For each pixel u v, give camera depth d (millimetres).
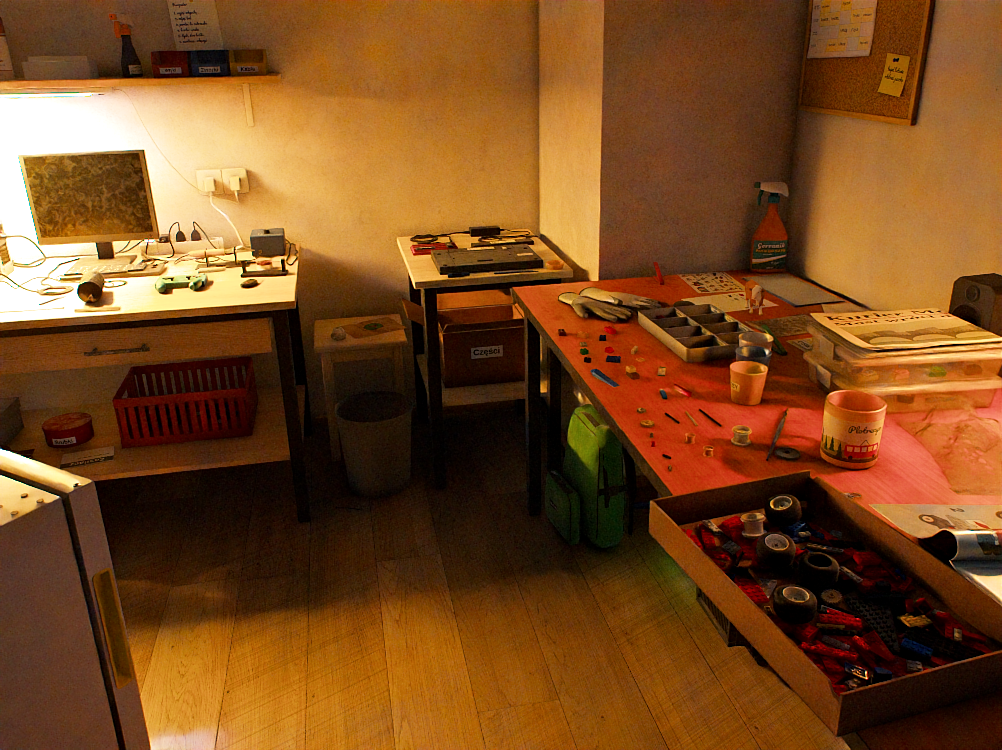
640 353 1980
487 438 3273
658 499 1254
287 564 2522
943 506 1243
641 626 2224
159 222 3030
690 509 1279
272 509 2818
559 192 2966
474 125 3120
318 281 3212
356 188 3118
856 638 1015
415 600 2346
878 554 1203
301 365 3222
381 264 3235
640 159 2503
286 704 1996
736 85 2481
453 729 1911
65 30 2772
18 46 2764
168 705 2005
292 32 2897
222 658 2149
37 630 1187
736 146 2546
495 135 3147
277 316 2481
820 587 1133
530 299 2402
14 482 1224
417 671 2086
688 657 2112
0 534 1118
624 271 2618
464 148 3142
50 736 1235
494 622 2251
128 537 2683
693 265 2656
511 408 3530
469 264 2676
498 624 2243
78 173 2763
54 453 2745
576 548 2563
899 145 2111
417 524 2709
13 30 2746
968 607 1063
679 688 2015
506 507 2793
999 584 1040
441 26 2980
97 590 1256
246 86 2924
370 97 3017
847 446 1426
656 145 2497
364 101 3018
